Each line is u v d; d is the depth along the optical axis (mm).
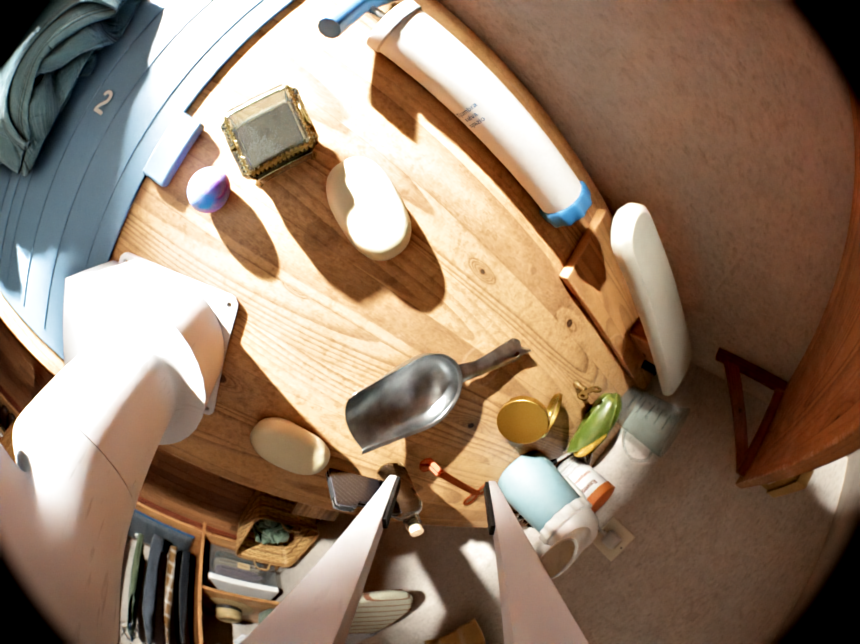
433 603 676
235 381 249
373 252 236
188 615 765
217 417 250
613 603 360
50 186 101
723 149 142
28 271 106
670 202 259
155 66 122
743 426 285
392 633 670
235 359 243
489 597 584
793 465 75
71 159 108
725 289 277
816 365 101
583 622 372
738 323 294
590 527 315
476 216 290
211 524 1217
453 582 690
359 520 95
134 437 94
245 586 1047
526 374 392
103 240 154
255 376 255
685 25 77
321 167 223
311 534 1262
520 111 214
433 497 410
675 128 173
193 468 1092
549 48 193
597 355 453
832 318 78
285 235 230
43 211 104
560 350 406
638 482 511
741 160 132
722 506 312
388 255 243
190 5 106
